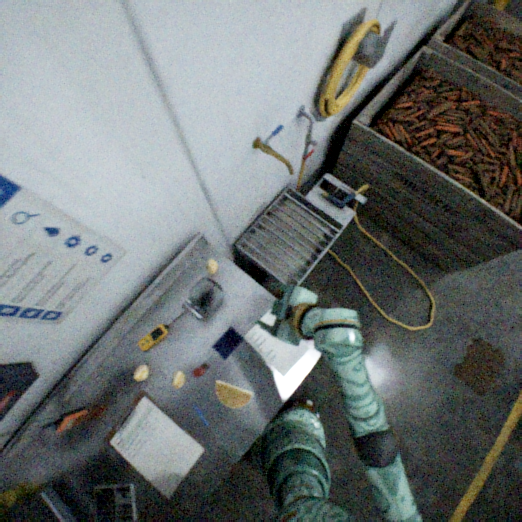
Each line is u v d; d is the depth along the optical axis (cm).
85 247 59.7
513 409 154.8
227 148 82.1
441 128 142.6
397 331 174.9
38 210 44.4
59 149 41.2
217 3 45.6
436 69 162.2
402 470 44.1
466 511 138.6
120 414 86.4
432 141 140.2
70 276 61.4
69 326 73.9
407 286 183.9
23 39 27.7
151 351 92.6
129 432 84.2
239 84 66.5
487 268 184.8
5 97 30.3
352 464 152.0
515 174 132.5
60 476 80.5
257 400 86.2
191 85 54.7
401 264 187.8
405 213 166.3
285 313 46.1
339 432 158.1
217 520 145.6
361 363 39.5
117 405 87.4
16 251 45.5
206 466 80.6
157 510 76.9
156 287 91.4
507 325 171.5
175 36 44.1
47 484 79.7
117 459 82.0
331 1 71.4
